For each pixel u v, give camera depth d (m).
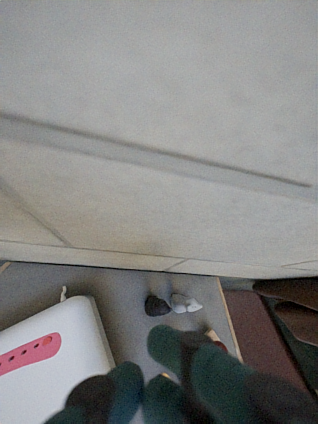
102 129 0.056
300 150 0.061
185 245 0.180
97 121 0.054
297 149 0.060
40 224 0.144
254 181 0.081
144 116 0.051
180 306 0.289
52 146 0.064
